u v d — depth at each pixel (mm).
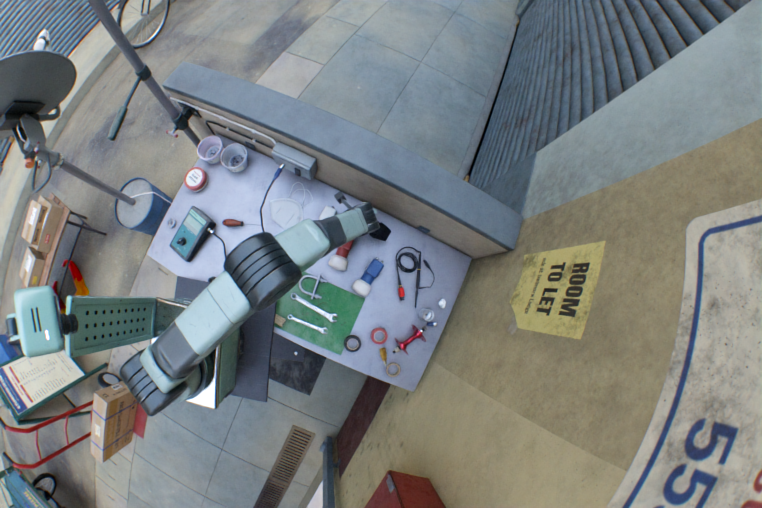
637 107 422
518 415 450
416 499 452
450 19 2253
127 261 1461
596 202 507
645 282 316
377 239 969
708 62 193
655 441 176
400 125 1927
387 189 808
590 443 271
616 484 187
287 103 739
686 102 271
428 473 582
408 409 909
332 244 505
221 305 386
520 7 2384
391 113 1932
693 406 151
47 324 179
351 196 977
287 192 942
